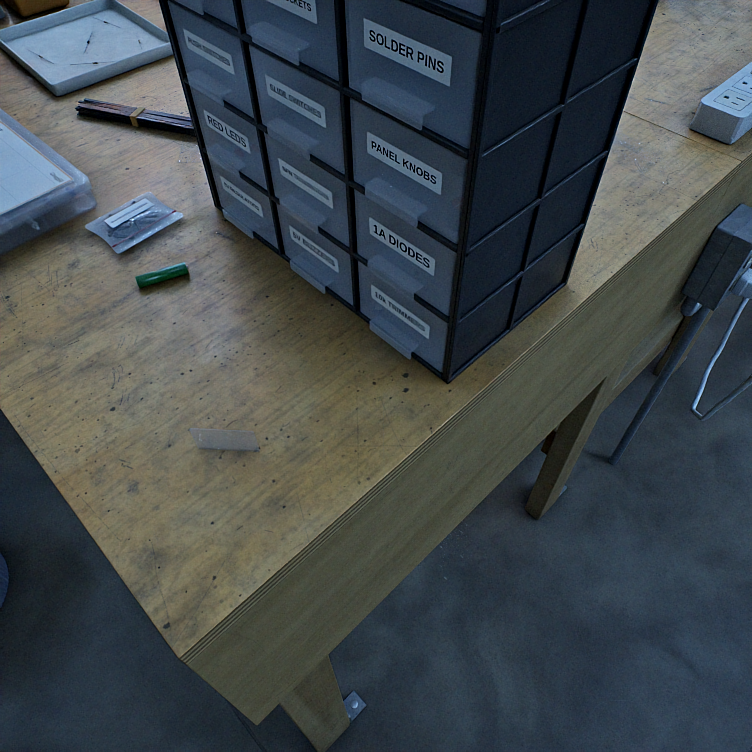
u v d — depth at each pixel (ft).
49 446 1.392
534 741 3.445
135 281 1.722
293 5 1.117
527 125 1.051
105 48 2.588
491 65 0.873
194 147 2.134
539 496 4.045
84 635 3.825
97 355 1.557
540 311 1.632
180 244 1.817
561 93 1.079
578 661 3.698
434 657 3.722
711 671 3.655
